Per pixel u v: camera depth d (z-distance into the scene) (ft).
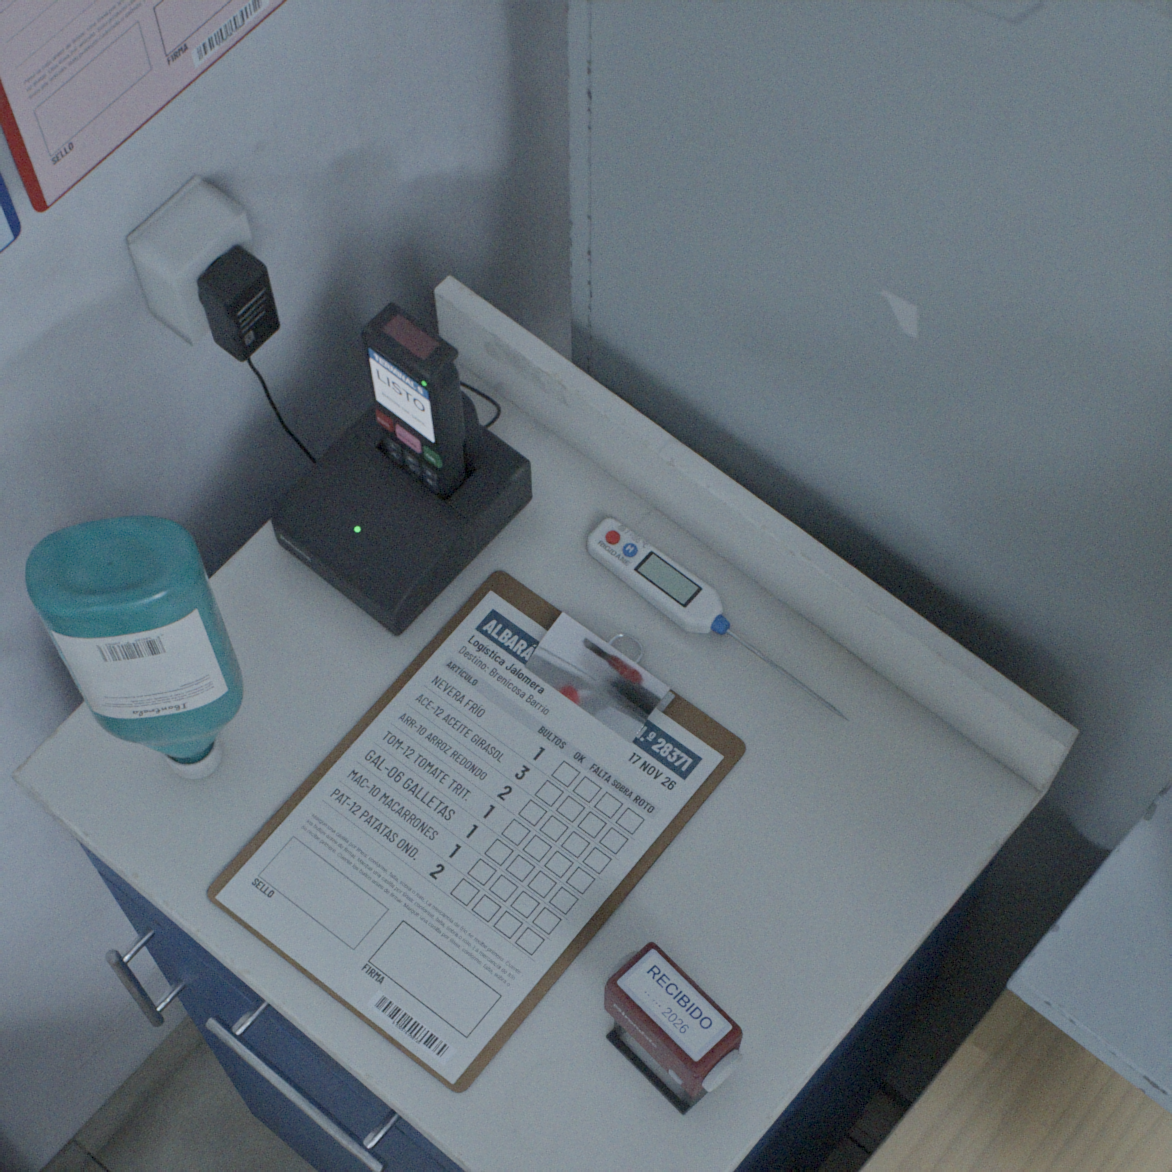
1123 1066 2.750
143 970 6.786
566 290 6.082
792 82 3.504
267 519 5.484
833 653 4.481
